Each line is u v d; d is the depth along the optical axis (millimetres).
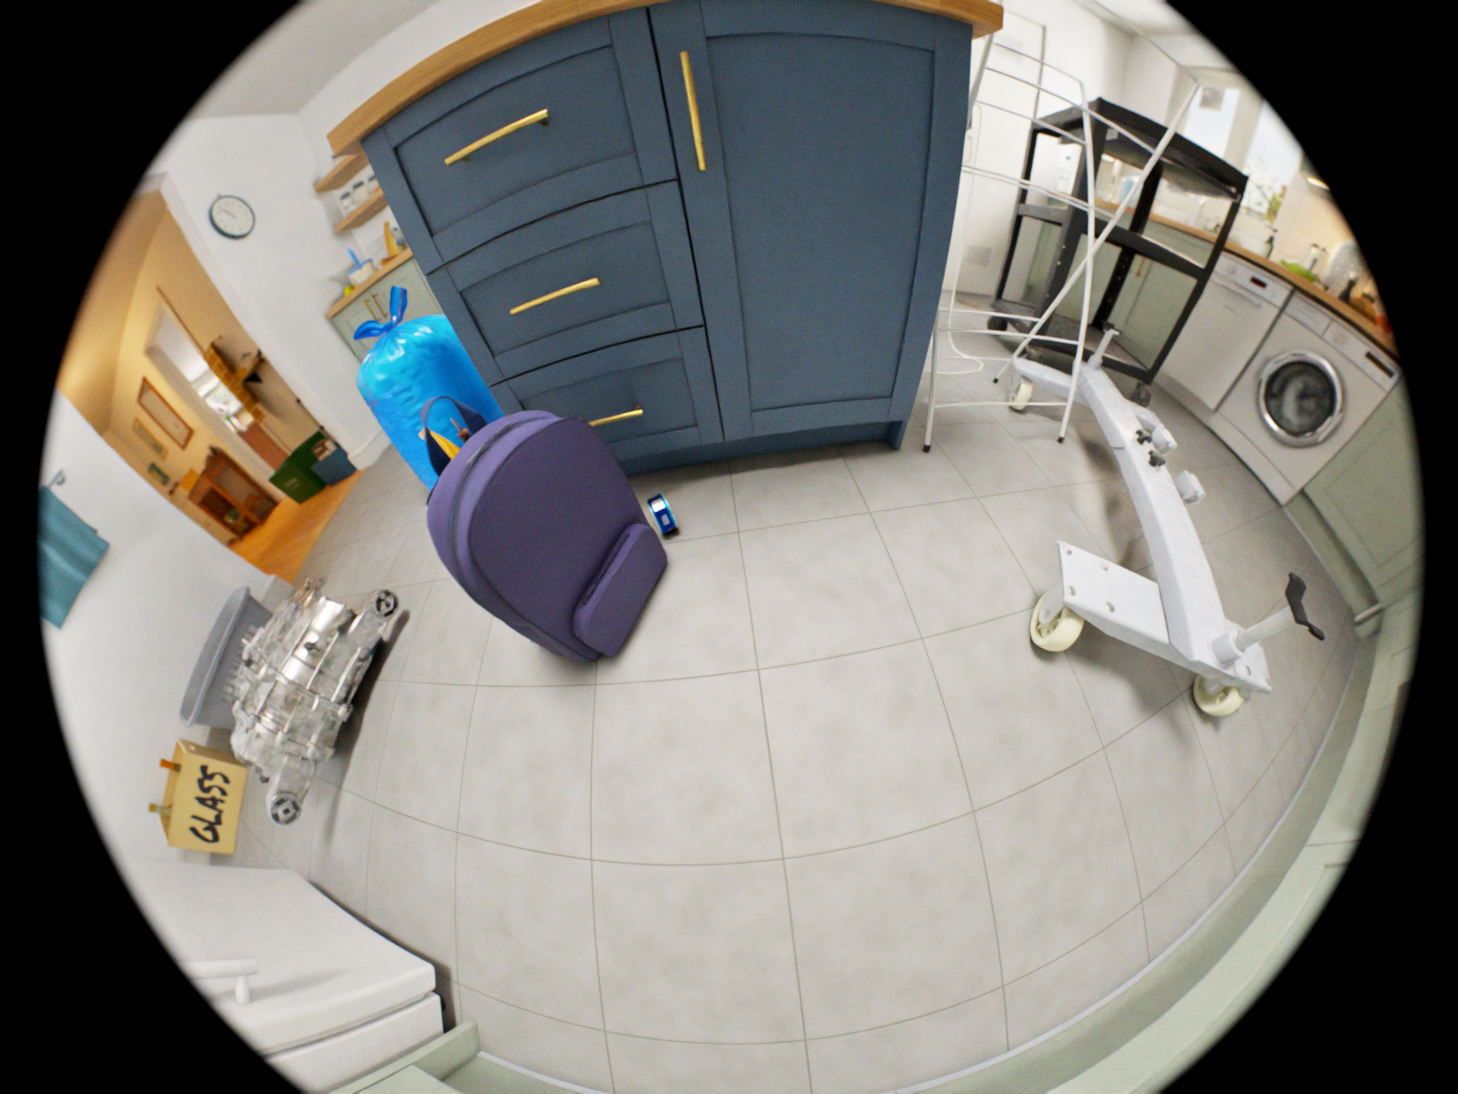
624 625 560
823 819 380
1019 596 524
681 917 312
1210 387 656
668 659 559
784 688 506
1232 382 531
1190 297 409
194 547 405
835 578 611
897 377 610
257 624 536
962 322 1399
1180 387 855
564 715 513
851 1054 152
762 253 419
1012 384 853
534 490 355
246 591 510
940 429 841
